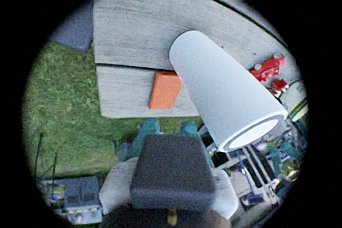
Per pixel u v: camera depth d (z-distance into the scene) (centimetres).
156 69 26.0
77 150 174.1
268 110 9.7
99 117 133.4
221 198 5.9
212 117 13.1
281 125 298.7
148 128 13.9
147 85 27.4
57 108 108.3
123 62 21.8
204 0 16.5
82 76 92.9
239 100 11.1
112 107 29.8
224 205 5.7
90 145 172.6
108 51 19.5
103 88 25.0
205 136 218.5
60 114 115.2
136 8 15.7
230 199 5.9
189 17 18.3
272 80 37.7
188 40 18.2
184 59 17.7
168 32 19.6
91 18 48.0
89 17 47.4
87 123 136.5
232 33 22.0
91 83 98.1
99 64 21.7
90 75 94.5
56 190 316.9
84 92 105.0
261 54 27.8
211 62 14.4
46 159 173.8
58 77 86.6
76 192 225.7
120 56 20.8
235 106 11.1
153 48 21.2
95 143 173.8
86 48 57.9
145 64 23.3
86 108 119.1
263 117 9.6
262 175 182.8
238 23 20.5
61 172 223.5
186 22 18.9
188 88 17.3
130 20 16.8
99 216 249.7
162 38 20.2
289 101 41.5
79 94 104.3
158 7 16.3
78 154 182.7
